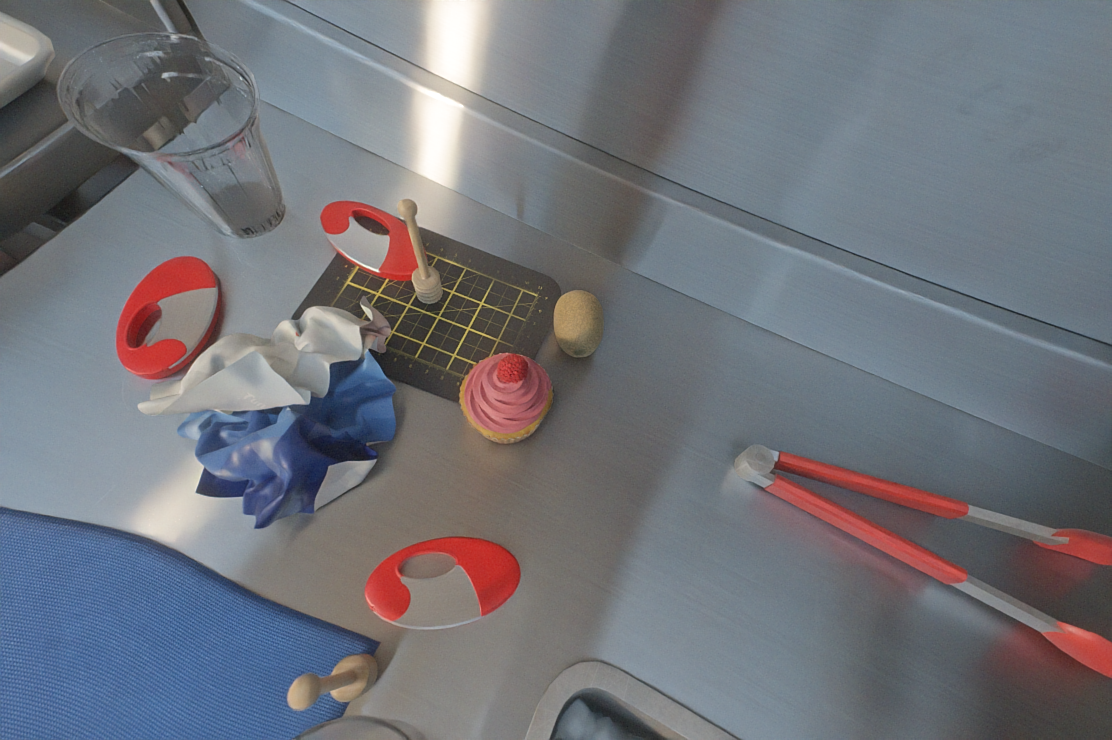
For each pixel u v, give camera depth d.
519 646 0.381
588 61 0.377
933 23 0.291
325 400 0.431
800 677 0.393
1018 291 0.391
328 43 0.446
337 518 0.401
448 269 0.488
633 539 0.415
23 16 0.532
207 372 0.389
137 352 0.427
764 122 0.360
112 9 0.548
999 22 0.283
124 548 0.384
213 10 0.474
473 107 0.435
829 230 0.406
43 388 0.421
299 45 0.460
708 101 0.364
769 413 0.467
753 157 0.383
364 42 0.447
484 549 0.393
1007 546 0.444
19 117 0.493
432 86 0.438
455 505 0.412
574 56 0.378
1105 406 0.423
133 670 0.360
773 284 0.447
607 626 0.391
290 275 0.473
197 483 0.403
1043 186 0.333
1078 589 0.437
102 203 0.482
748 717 0.380
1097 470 0.476
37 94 0.504
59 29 0.532
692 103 0.369
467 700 0.367
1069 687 0.411
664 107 0.380
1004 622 0.422
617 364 0.471
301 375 0.402
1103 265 0.358
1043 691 0.408
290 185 0.509
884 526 0.439
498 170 0.474
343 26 0.447
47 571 0.377
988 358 0.425
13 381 0.421
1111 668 0.394
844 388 0.483
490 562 0.390
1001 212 0.352
